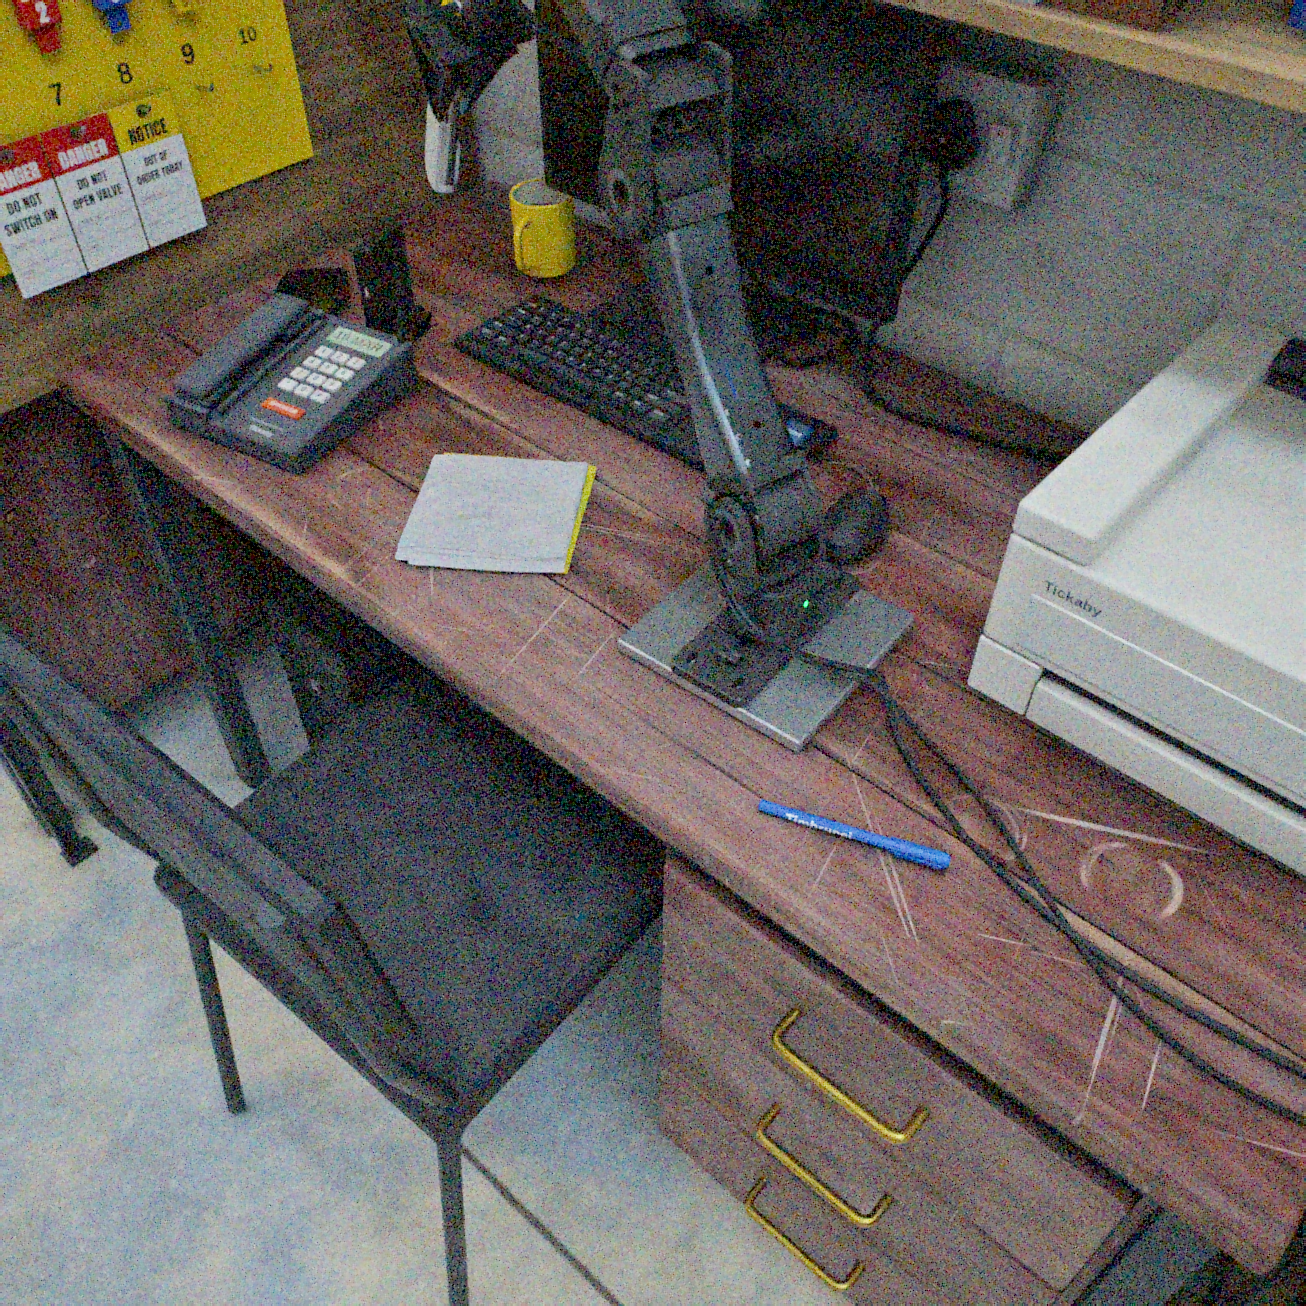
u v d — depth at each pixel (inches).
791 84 44.54
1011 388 51.60
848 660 39.18
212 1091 59.37
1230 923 32.85
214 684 65.87
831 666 38.26
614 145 33.48
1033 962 32.02
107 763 31.80
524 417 49.98
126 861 69.04
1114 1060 30.07
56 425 59.35
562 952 43.49
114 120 49.61
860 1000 34.41
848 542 42.75
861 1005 34.30
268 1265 53.67
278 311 50.46
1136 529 34.39
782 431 36.35
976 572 43.09
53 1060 60.51
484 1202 55.61
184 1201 55.63
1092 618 33.90
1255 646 31.04
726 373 35.68
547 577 43.04
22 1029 61.69
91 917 66.41
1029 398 51.25
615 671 39.64
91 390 51.48
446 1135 39.54
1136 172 42.97
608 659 40.03
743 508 36.59
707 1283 53.14
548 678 39.42
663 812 35.56
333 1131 57.96
